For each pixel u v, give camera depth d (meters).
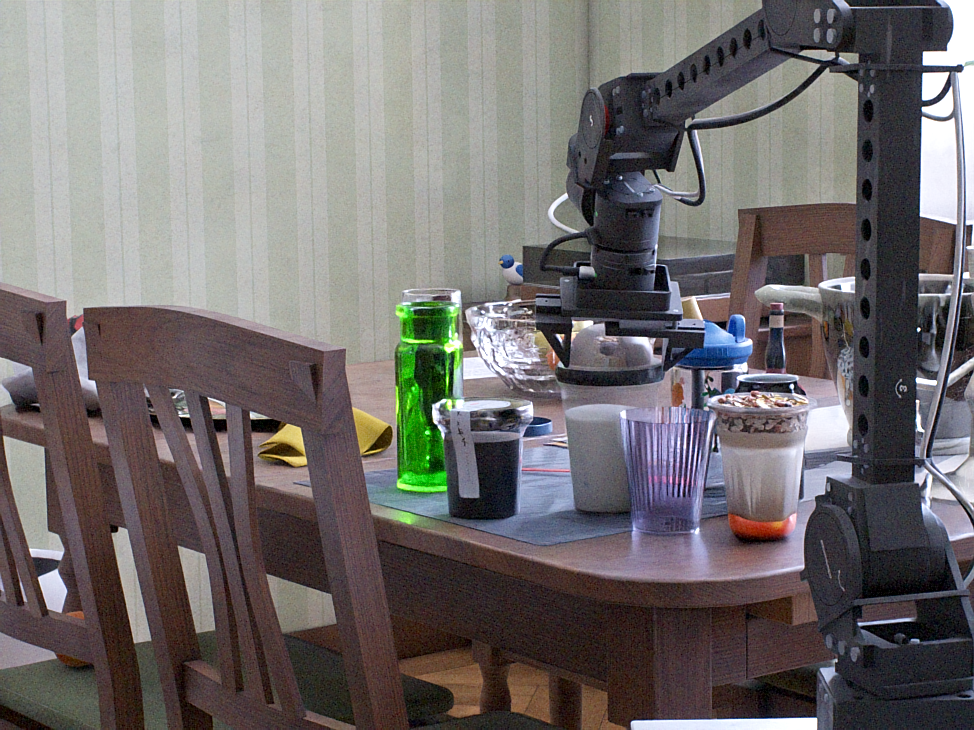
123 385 2.222
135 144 4.190
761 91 4.380
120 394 2.222
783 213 3.312
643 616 2.003
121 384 2.221
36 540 4.157
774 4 1.696
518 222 4.703
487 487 2.163
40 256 4.105
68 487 2.345
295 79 4.369
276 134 4.357
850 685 1.668
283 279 4.398
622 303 2.114
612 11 4.695
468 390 2.978
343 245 4.468
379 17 4.462
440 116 4.567
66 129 4.109
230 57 4.284
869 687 1.634
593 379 2.148
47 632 2.484
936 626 1.670
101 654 2.394
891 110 1.613
